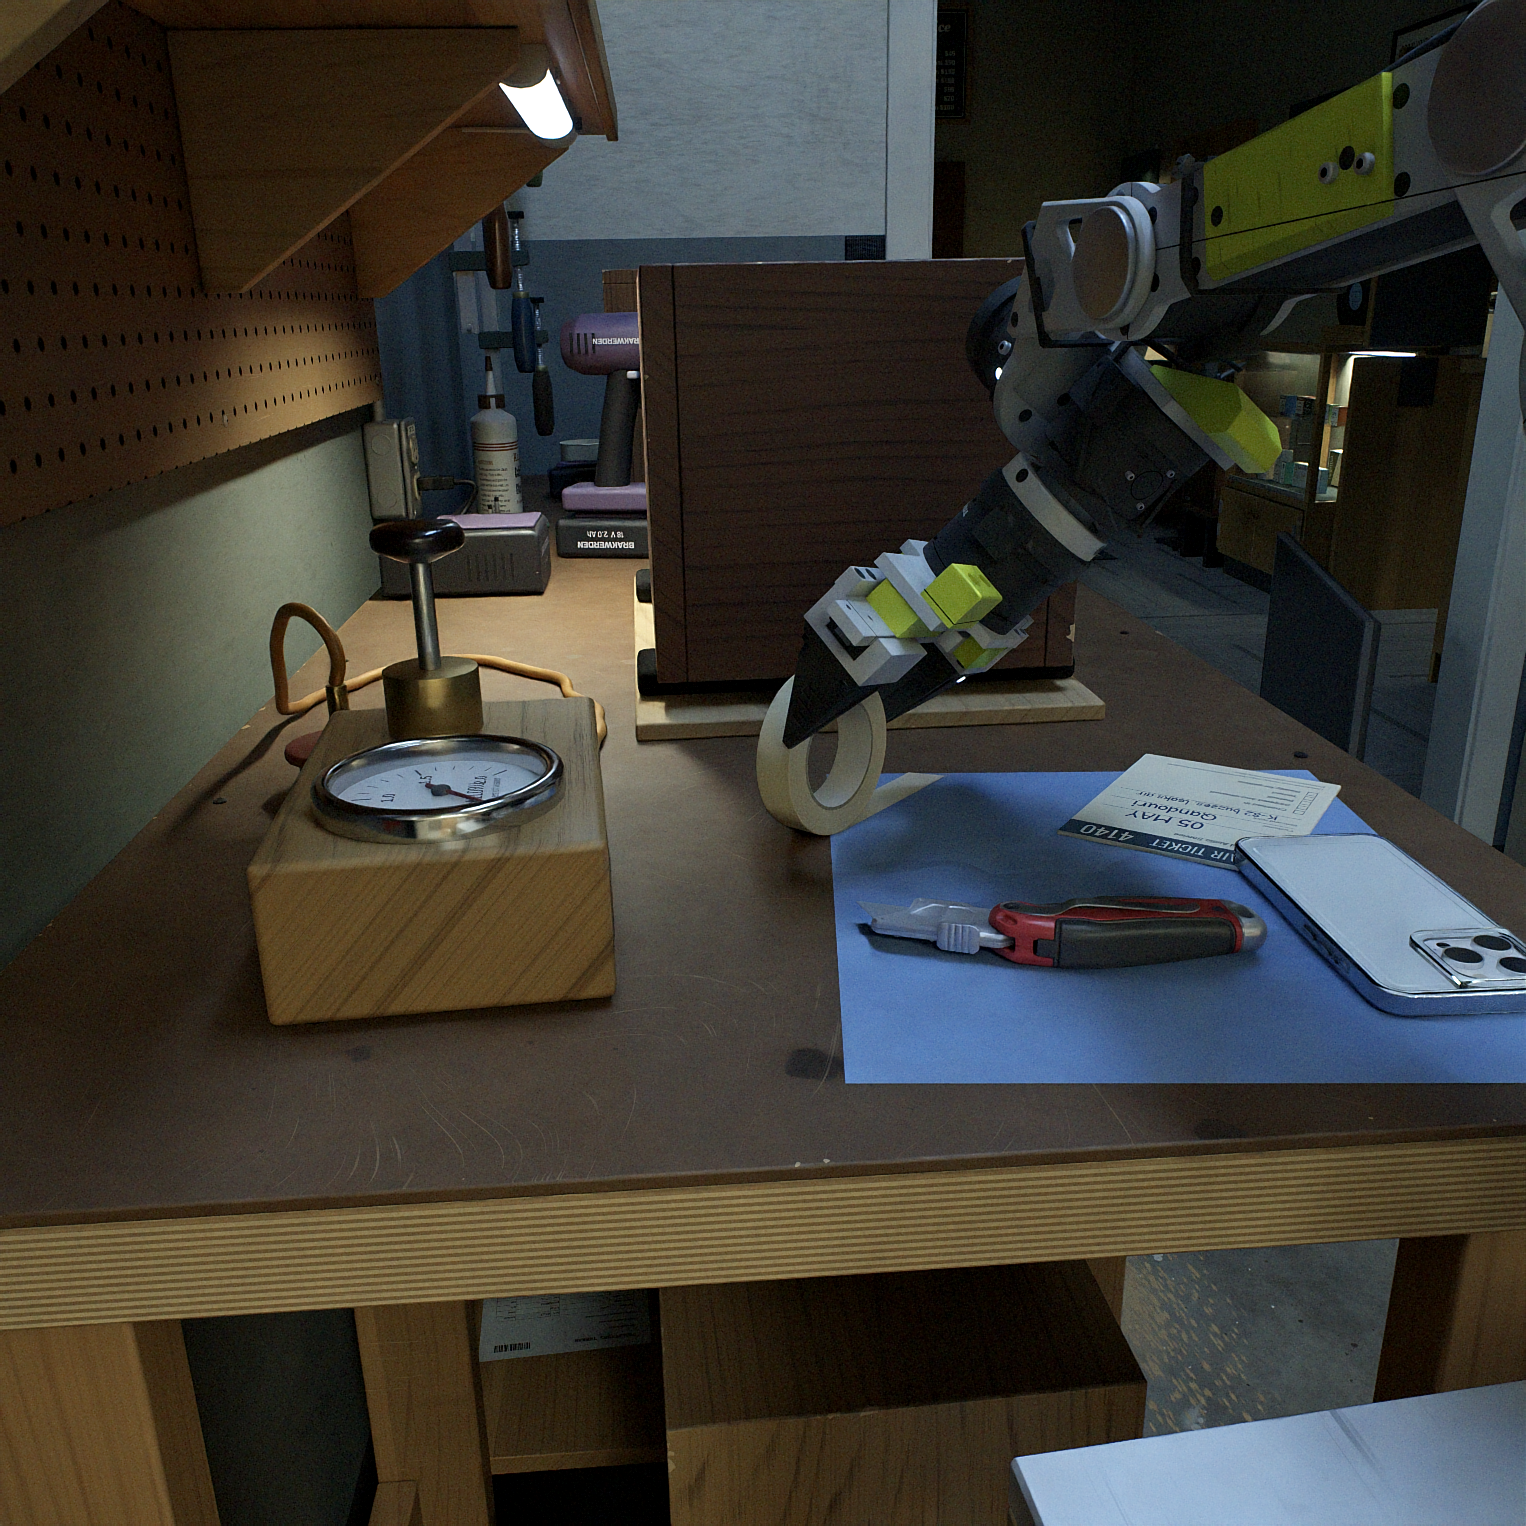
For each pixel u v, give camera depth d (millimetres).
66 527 705
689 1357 709
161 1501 466
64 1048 492
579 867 490
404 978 495
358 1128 440
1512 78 331
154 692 815
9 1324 414
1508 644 2415
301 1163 422
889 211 2101
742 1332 726
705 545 815
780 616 834
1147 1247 436
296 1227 410
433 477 1444
